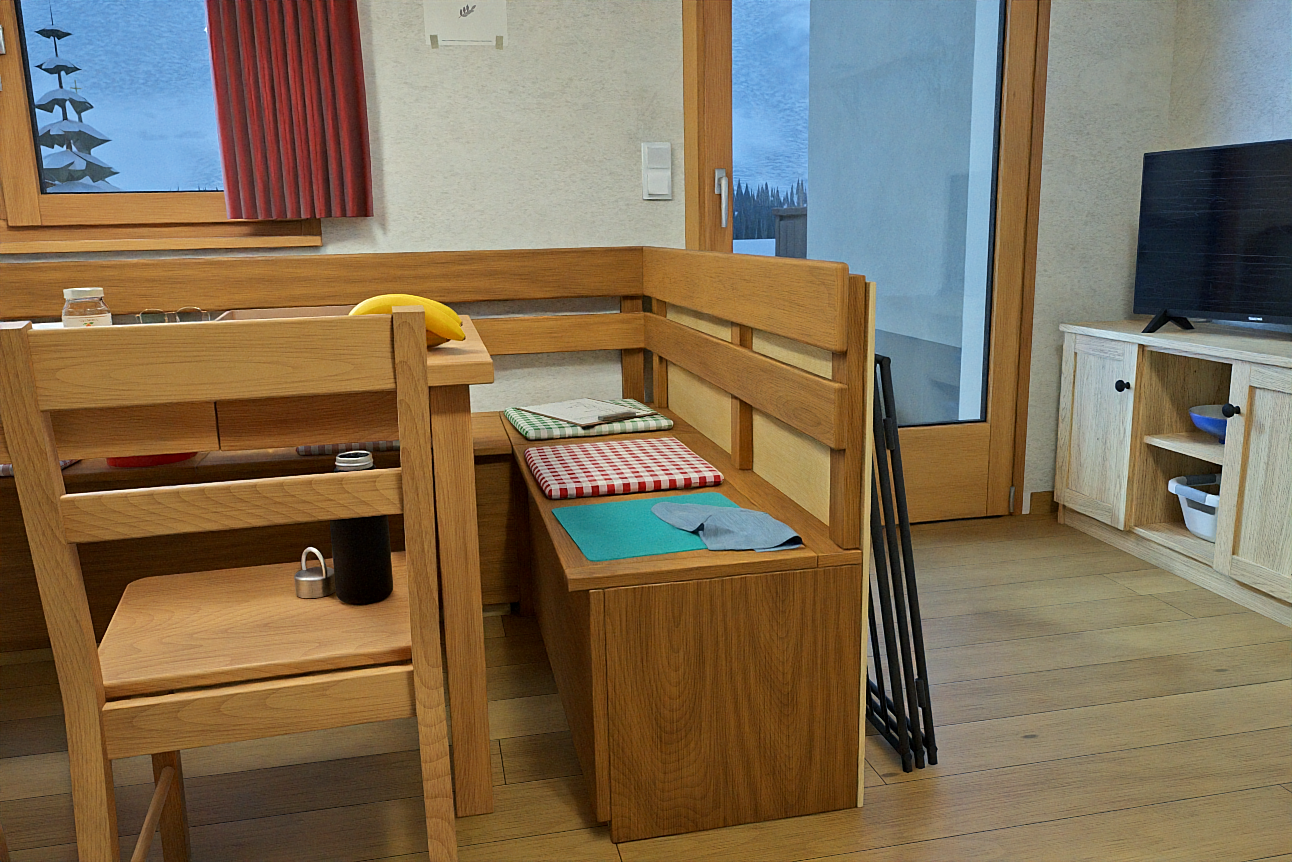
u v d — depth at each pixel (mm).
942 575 2692
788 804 1611
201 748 1875
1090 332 2869
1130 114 3037
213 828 1623
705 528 1602
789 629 1550
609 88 2699
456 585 1559
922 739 1765
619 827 1554
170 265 2493
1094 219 3080
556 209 2731
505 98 2648
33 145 2554
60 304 2458
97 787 1077
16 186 2545
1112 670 2112
